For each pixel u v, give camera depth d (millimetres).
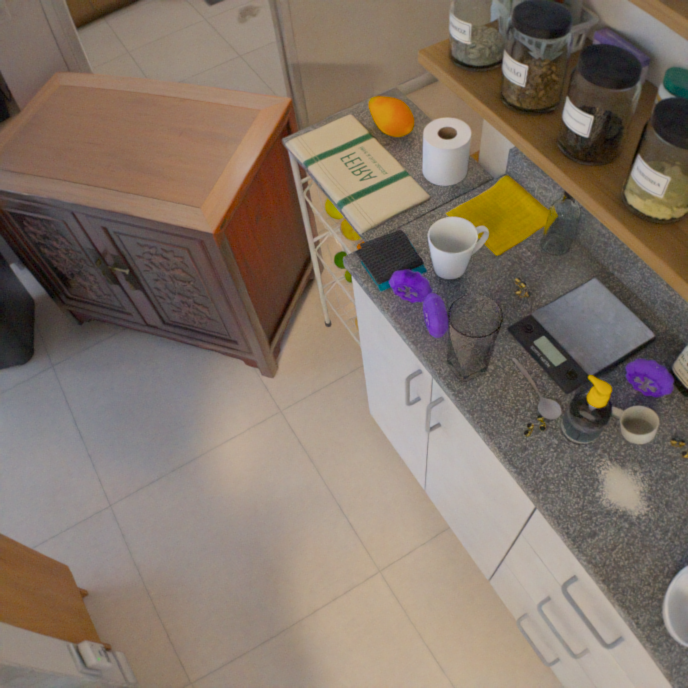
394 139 1506
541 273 1228
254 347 2009
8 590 1364
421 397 1349
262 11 3316
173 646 1776
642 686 1017
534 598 1371
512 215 1301
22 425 2176
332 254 2440
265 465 2030
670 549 951
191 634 1790
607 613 1012
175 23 3342
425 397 1321
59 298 2212
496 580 1608
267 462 2034
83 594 1844
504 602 1657
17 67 1865
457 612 1764
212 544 1917
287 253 2036
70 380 2252
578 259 1237
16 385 2261
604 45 741
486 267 1246
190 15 3369
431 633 1742
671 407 1068
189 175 1624
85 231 1733
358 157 1472
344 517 1925
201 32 3266
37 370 2285
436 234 1208
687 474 1007
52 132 1770
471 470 1297
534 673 1663
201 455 2066
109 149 1704
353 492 1961
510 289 1215
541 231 1279
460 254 1149
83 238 1760
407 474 1976
